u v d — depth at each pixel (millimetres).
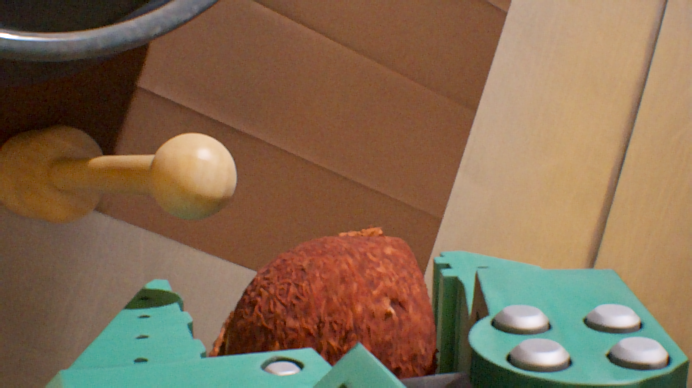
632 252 316
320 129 283
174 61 263
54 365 249
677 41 332
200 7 193
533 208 318
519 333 111
